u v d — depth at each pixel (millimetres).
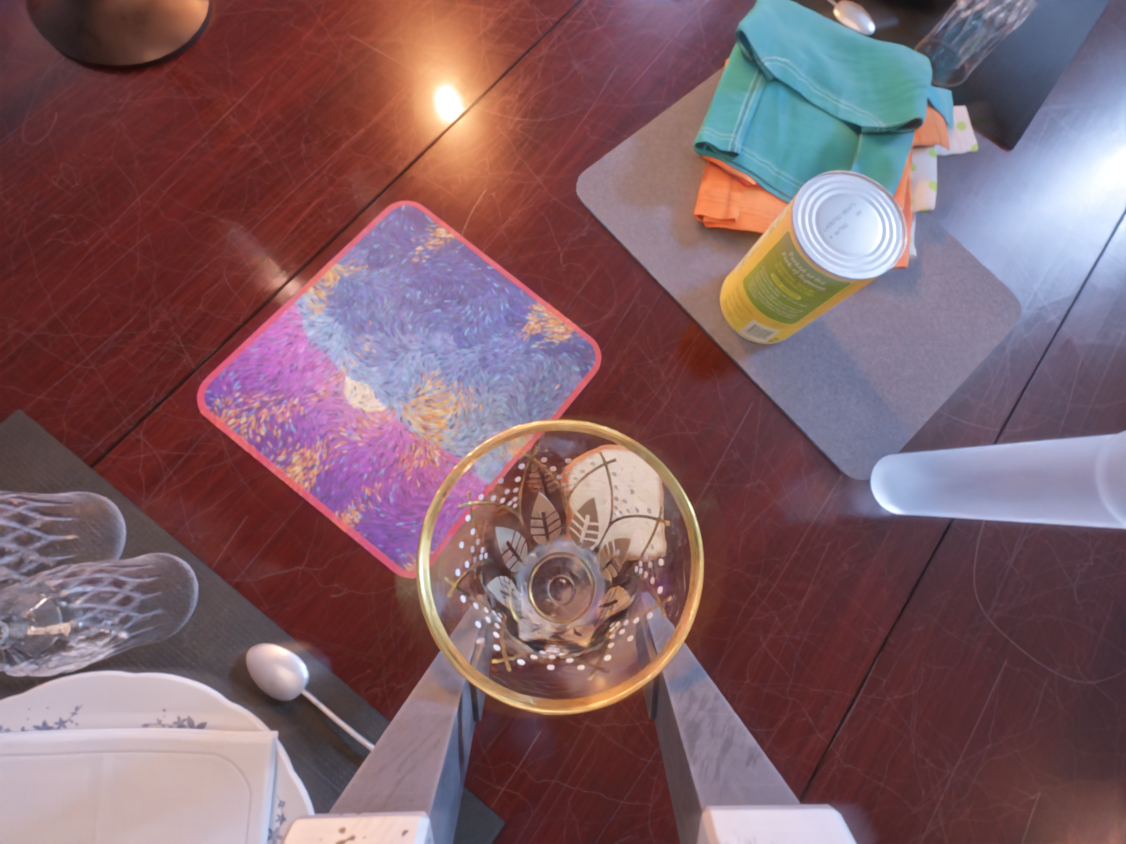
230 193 342
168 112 349
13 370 305
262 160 349
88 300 318
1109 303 394
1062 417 370
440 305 339
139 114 347
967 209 400
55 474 293
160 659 279
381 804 86
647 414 339
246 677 281
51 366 307
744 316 334
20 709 249
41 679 272
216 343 320
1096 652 335
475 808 279
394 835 78
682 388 345
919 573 335
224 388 314
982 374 371
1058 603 340
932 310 375
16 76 343
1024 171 413
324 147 356
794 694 311
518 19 395
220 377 315
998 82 427
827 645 319
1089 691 330
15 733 248
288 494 305
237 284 329
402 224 348
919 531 341
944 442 356
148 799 248
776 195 371
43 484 291
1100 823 313
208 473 303
